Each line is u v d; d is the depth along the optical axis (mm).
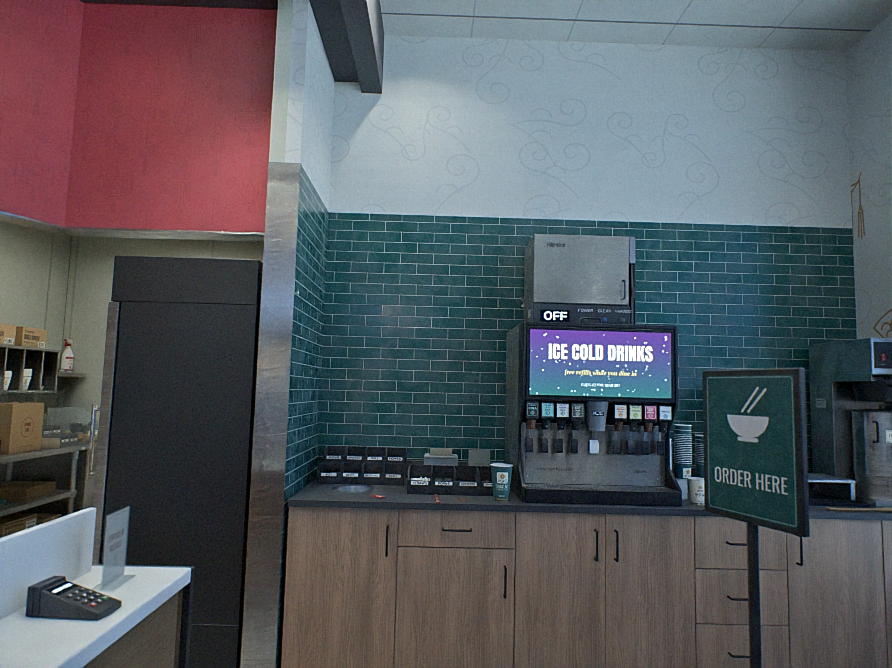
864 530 2787
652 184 3731
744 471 1419
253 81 3021
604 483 3003
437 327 3623
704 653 2722
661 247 3694
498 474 2813
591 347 2923
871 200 3571
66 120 2954
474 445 3560
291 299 2816
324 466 3356
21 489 4161
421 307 3633
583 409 2918
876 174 3536
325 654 2693
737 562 2763
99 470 2762
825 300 3681
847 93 3808
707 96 3792
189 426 2786
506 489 2815
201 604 2712
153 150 2978
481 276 3657
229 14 3052
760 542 2773
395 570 2733
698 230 3709
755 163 3756
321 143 3388
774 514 1337
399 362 3599
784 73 3816
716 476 1495
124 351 2814
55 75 2911
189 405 2796
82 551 1586
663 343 2931
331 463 3358
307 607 2711
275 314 2808
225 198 2961
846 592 2759
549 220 3698
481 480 3255
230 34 3042
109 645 1261
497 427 3572
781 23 3570
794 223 3724
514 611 2728
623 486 2968
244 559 2765
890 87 3445
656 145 3756
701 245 3700
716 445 1501
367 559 2735
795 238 3715
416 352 3606
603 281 3274
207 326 2832
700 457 3249
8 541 1305
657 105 3781
